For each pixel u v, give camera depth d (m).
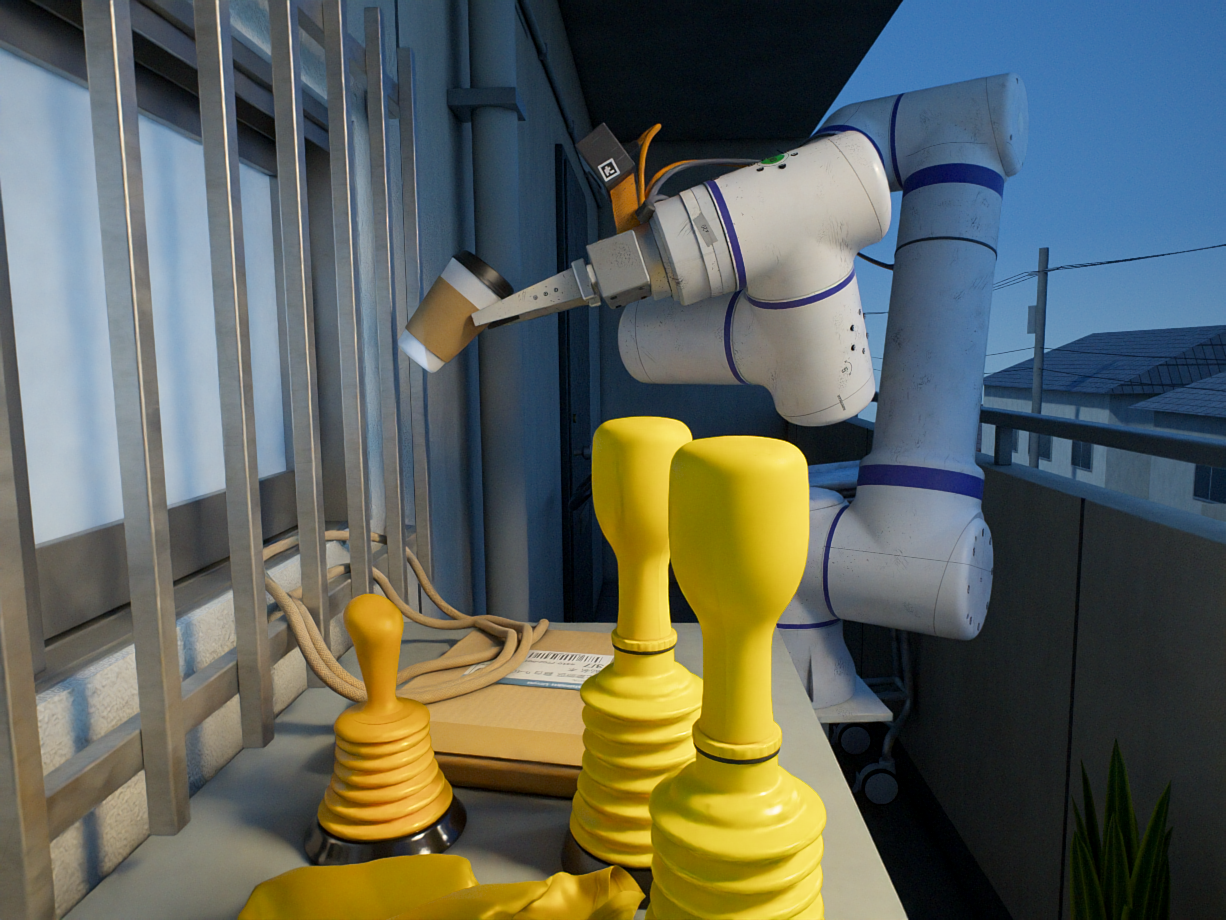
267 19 0.702
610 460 0.436
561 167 2.694
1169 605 1.206
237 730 0.645
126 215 0.418
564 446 2.801
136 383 0.428
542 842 0.496
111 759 0.427
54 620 0.536
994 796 1.841
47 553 0.530
